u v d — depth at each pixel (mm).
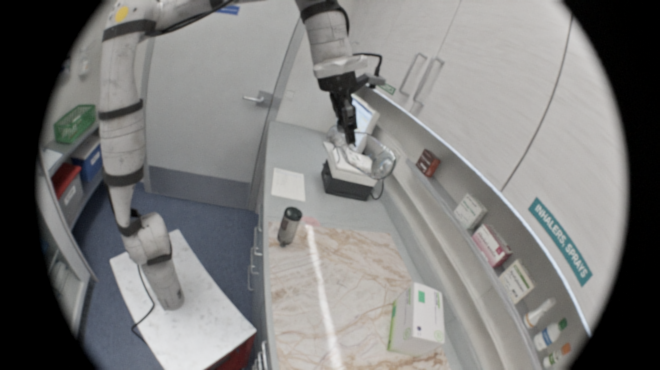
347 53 349
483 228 561
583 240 153
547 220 224
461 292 664
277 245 736
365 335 569
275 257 694
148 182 1599
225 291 1340
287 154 1257
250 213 2024
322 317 579
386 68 732
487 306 508
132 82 210
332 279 704
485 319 497
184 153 1553
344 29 325
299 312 569
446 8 443
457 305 662
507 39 283
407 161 917
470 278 599
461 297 657
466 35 391
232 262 1549
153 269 376
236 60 1254
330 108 1639
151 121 1309
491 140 344
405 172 1013
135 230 302
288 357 449
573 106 174
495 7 287
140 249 308
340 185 1060
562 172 205
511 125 302
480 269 574
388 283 765
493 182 334
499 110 326
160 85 1178
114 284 902
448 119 453
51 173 442
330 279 701
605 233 114
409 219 1011
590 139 149
